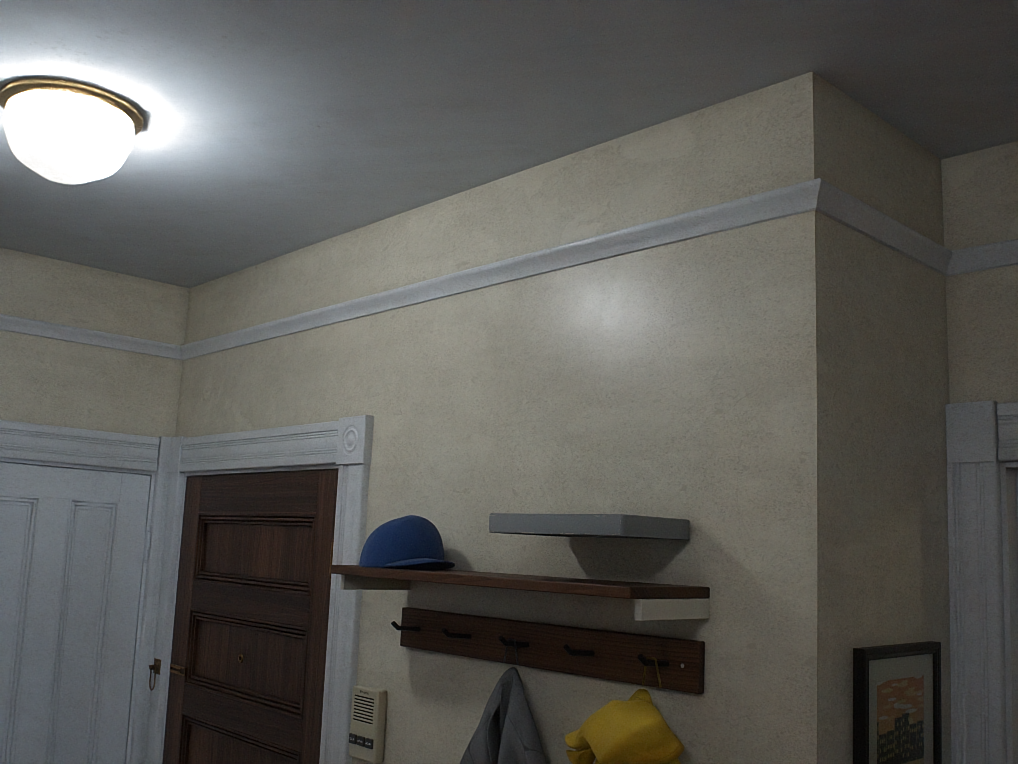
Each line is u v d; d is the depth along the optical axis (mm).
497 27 1666
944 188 2111
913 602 1849
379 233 2695
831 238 1755
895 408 1866
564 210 2182
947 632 1939
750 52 1711
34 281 3156
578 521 1739
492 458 2235
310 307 2901
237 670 2949
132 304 3375
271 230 2823
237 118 2071
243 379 3135
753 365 1771
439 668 2263
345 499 2599
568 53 1745
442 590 2294
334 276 2830
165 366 3437
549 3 1585
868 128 1898
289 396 2914
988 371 1989
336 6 1618
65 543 3150
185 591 3225
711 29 1642
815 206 1716
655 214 1989
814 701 1592
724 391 1808
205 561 3189
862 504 1745
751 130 1847
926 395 1965
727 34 1655
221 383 3240
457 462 2321
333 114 2035
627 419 1965
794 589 1648
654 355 1939
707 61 1751
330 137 2153
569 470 2059
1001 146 2032
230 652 2994
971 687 1904
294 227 2788
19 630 3035
